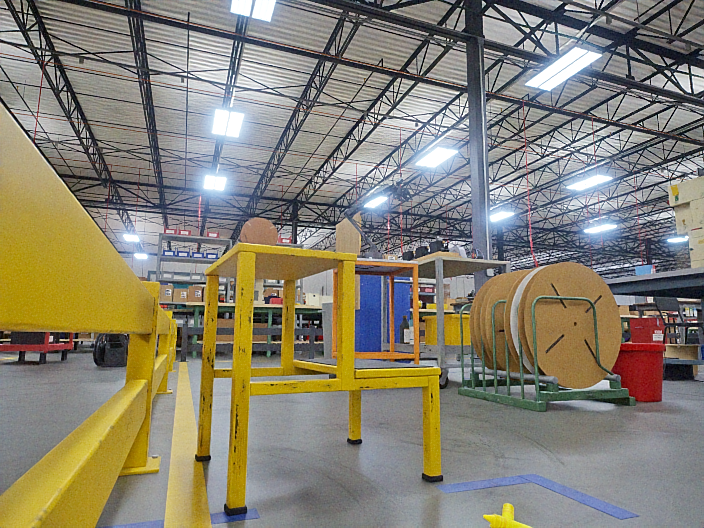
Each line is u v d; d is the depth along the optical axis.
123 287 0.557
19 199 0.201
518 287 2.180
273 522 0.778
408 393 2.544
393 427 1.594
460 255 3.050
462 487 0.964
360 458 1.188
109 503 0.860
